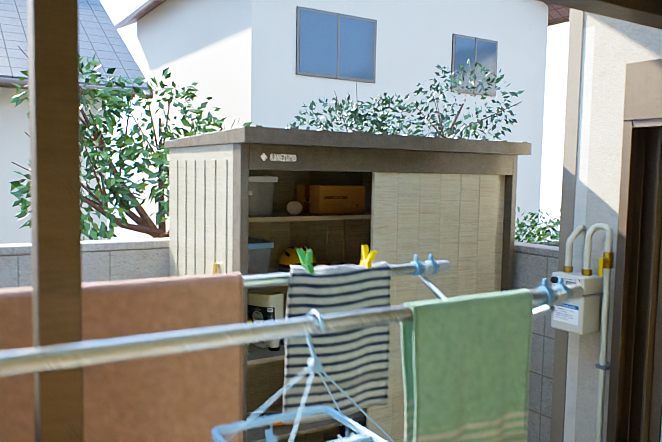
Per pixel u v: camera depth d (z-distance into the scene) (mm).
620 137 2793
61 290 1067
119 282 1399
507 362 1389
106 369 1389
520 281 3304
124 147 5345
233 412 1553
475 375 1341
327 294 1654
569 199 3018
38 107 1028
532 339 3247
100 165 4889
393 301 2878
